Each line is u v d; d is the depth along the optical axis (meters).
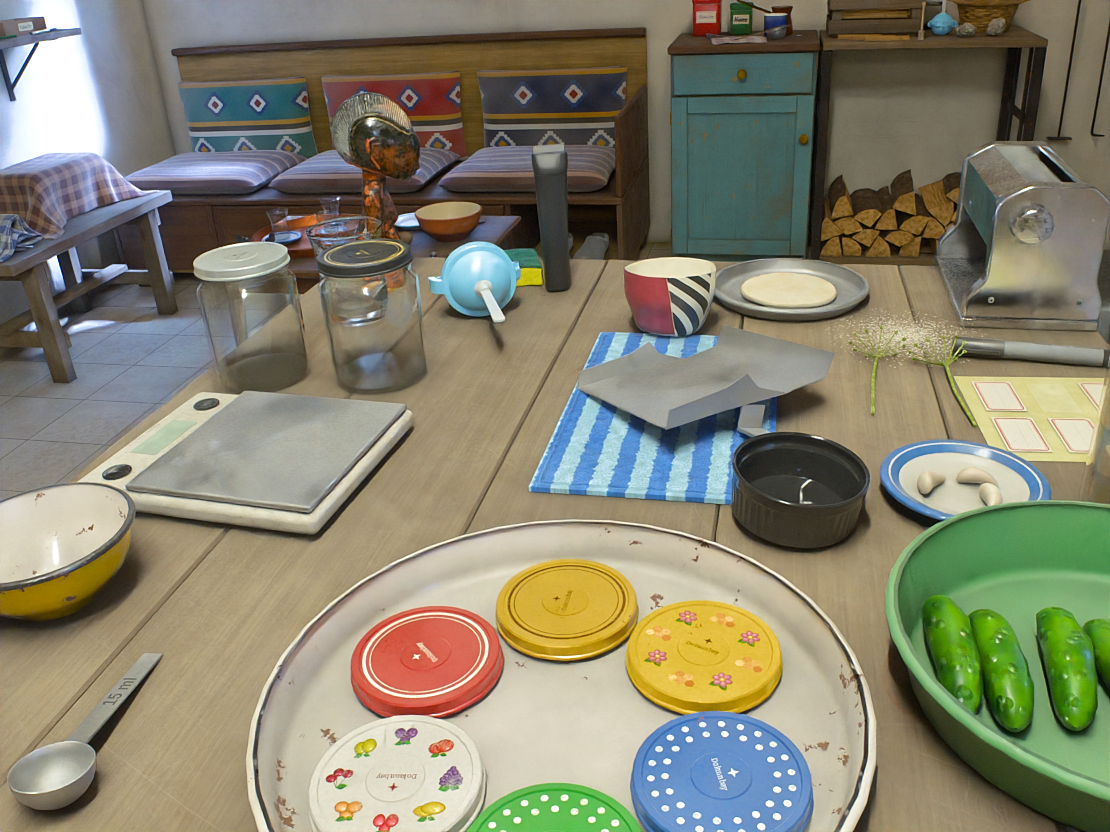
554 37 3.553
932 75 3.385
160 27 3.905
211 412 0.801
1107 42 3.174
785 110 3.162
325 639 0.540
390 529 0.665
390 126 1.039
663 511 0.666
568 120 3.563
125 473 0.712
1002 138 3.400
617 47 3.553
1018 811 0.427
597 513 0.669
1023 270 0.886
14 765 0.458
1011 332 0.908
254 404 0.797
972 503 0.643
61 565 0.641
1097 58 3.244
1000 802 0.433
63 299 3.143
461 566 0.604
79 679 0.542
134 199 3.274
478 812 0.440
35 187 2.911
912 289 1.024
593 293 1.065
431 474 0.729
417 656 0.526
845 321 0.954
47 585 0.555
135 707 0.519
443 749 0.465
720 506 0.671
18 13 3.228
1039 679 0.500
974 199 0.977
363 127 1.033
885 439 0.738
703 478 0.693
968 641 0.495
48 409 2.774
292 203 3.401
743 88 3.158
